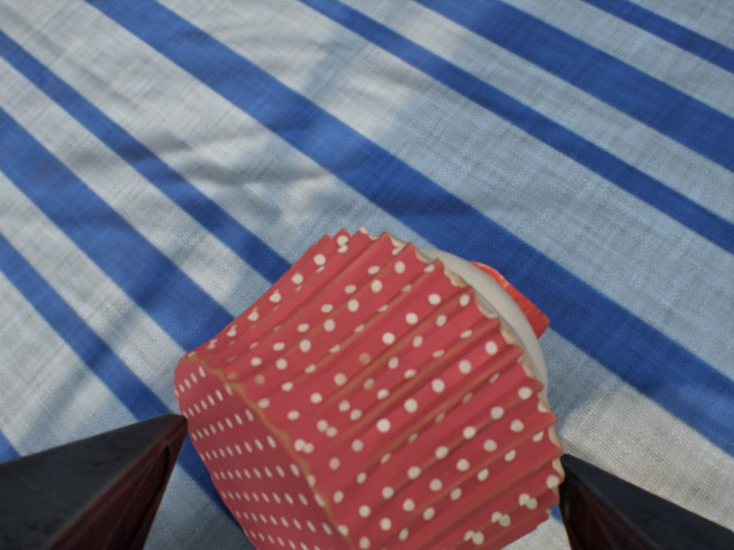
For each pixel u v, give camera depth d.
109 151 0.181
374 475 0.073
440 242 0.154
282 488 0.079
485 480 0.082
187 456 0.144
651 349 0.137
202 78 0.187
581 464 0.097
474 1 0.182
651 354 0.136
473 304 0.085
